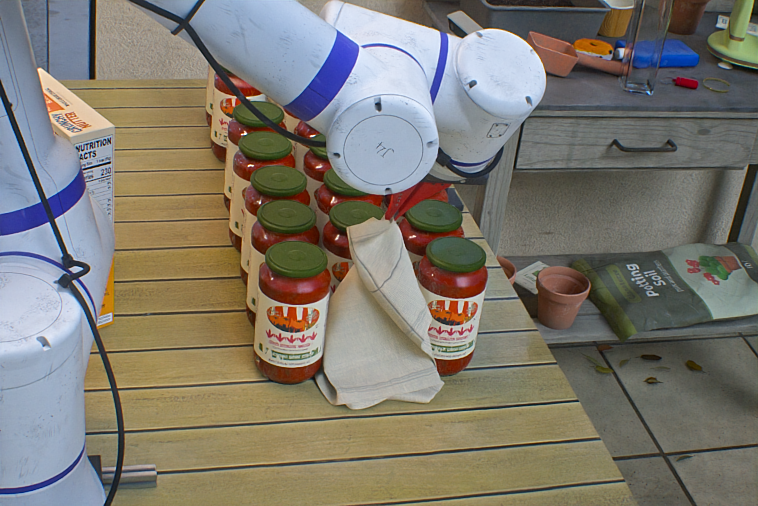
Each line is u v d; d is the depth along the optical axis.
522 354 1.775
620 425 2.804
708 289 2.734
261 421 1.584
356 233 1.595
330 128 1.113
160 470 1.484
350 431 1.588
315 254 1.600
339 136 1.111
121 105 2.298
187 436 1.542
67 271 1.305
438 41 1.262
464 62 1.251
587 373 2.958
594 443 1.623
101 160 1.576
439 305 1.641
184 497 1.450
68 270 1.308
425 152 1.123
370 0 2.610
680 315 2.676
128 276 1.825
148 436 1.533
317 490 1.488
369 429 1.596
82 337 1.238
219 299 1.803
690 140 2.311
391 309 1.611
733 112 2.285
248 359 1.691
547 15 2.373
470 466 1.557
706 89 2.332
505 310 1.865
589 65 2.297
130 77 2.571
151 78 2.584
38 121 1.285
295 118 2.028
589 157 2.276
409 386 1.659
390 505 1.481
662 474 2.672
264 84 1.115
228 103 2.083
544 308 2.648
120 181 2.059
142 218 1.967
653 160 2.315
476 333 1.695
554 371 1.748
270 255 1.585
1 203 1.271
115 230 1.928
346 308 1.647
